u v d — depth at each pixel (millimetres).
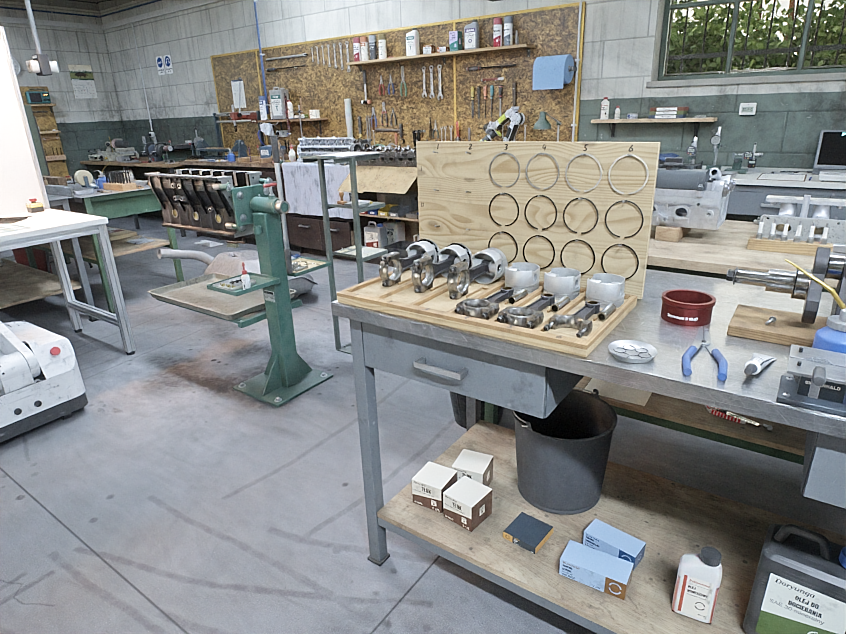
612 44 3801
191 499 1977
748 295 1321
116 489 2042
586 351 1019
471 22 4320
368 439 1504
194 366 3051
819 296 1004
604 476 1712
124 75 7372
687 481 1980
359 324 1383
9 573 1665
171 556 1717
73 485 2071
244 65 5943
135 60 7118
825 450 853
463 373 1212
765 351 1021
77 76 7182
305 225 5230
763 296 1311
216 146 6687
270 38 5630
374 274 4688
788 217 1681
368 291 1399
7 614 1522
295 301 2810
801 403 826
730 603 1255
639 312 1236
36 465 2200
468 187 1495
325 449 2251
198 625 1477
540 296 1318
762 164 3508
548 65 3876
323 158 2639
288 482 2054
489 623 1457
